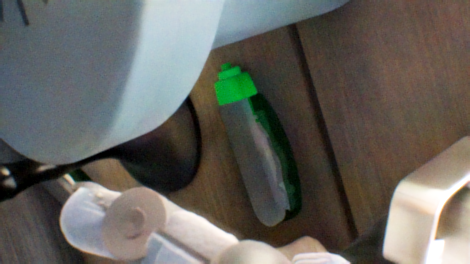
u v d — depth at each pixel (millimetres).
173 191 418
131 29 164
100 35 172
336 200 334
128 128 197
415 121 288
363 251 234
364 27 291
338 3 280
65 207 159
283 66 330
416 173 217
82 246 157
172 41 176
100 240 152
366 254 231
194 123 384
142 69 174
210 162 392
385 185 310
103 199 156
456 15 261
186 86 199
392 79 290
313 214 347
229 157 379
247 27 232
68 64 187
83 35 177
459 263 221
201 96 380
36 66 199
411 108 288
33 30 194
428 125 285
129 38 165
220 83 335
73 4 176
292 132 340
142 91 182
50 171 359
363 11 289
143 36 166
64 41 185
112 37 169
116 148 388
